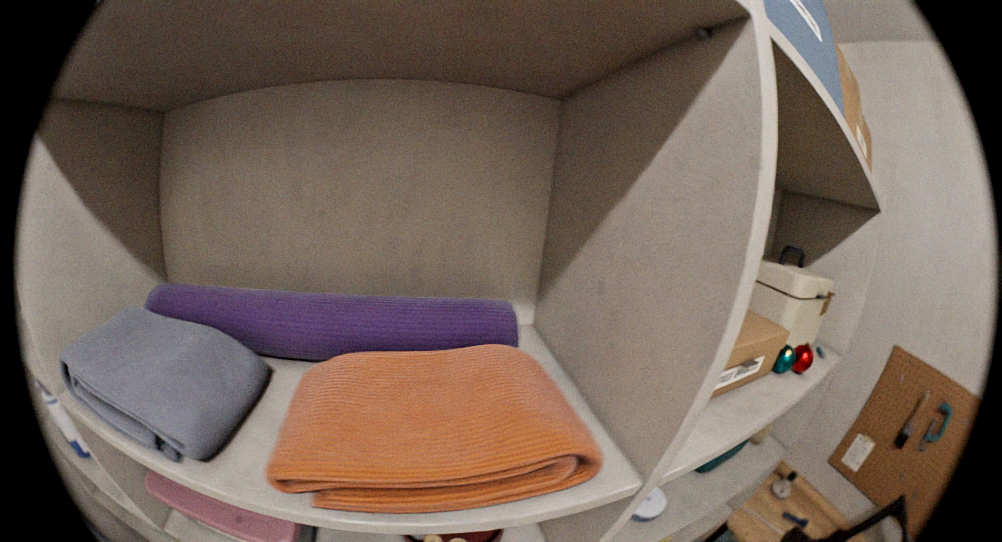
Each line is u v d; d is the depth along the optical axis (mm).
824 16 140
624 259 284
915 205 300
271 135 337
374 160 397
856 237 388
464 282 488
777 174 484
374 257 441
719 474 493
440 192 436
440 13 188
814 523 416
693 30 150
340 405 206
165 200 292
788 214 613
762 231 145
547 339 467
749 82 124
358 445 172
